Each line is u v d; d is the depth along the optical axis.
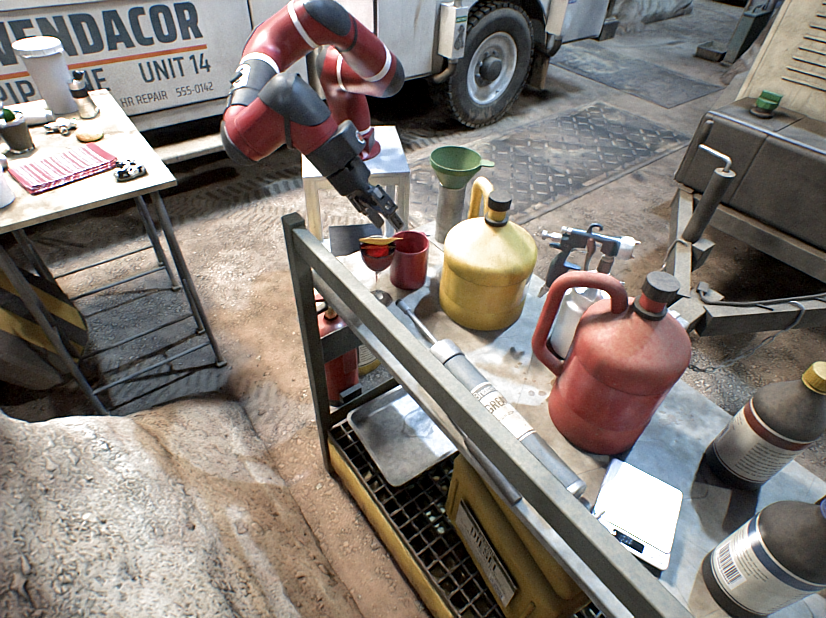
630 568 0.502
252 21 2.230
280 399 1.787
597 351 0.648
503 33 3.199
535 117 3.761
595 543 0.519
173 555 0.928
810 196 1.697
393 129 1.939
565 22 3.259
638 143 3.481
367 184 0.911
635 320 0.636
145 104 2.151
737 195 1.885
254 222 2.599
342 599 1.261
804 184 1.698
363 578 1.365
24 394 1.762
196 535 1.037
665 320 0.638
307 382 1.848
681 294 1.545
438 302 1.001
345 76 1.464
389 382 1.544
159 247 2.056
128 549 0.862
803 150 1.667
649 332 0.628
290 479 1.567
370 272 1.062
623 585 0.504
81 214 2.591
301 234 0.902
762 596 0.553
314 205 1.726
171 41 2.074
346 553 1.411
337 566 1.385
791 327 1.561
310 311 1.078
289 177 2.954
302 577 1.202
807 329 2.163
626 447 0.751
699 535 0.677
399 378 0.860
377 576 1.370
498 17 3.073
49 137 1.505
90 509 0.880
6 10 1.715
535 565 0.901
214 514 1.165
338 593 1.268
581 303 0.814
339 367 1.386
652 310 0.623
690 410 0.829
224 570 1.030
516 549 0.924
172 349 1.941
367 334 0.928
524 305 1.004
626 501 0.688
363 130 1.703
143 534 0.922
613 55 4.978
